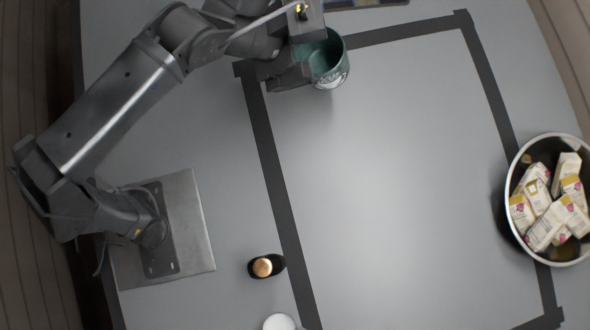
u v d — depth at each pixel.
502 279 0.806
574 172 0.762
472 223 0.832
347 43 0.917
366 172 0.861
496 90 0.885
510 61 0.898
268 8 0.599
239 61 0.918
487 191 0.843
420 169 0.858
